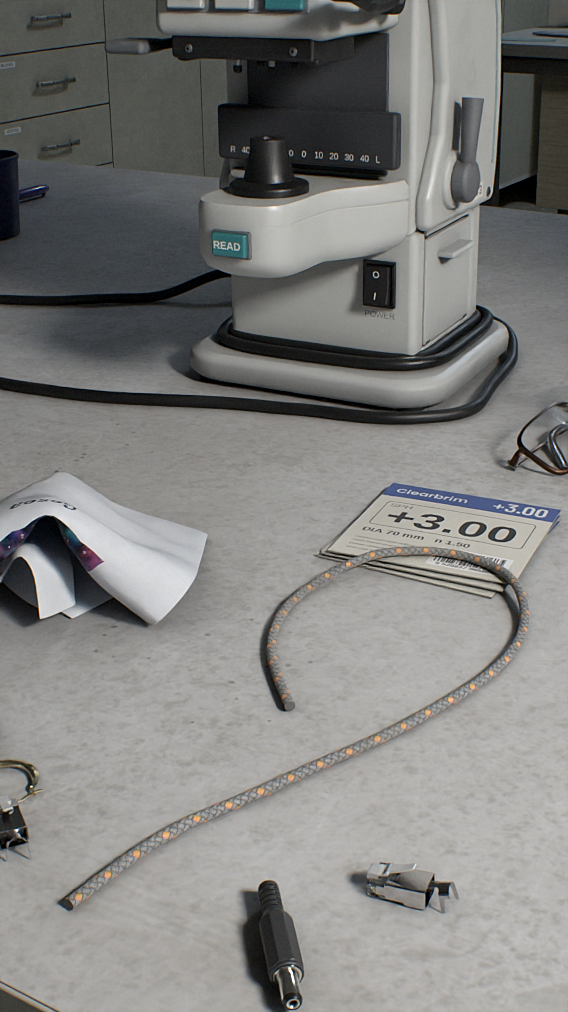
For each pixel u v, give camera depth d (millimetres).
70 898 381
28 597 555
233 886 392
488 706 479
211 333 846
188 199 1345
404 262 750
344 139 720
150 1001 350
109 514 573
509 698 484
